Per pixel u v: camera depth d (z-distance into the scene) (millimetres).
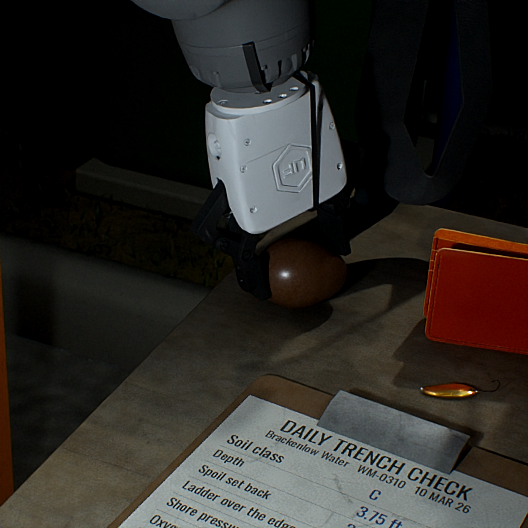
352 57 2393
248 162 877
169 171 2697
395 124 1015
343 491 773
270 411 846
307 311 977
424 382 895
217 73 842
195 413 846
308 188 915
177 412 846
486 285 915
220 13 804
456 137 1023
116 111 2688
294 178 905
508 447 830
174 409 849
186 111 2611
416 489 778
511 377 907
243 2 797
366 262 1055
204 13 779
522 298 913
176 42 2547
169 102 2619
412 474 792
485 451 819
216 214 903
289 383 879
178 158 2672
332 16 2374
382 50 997
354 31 2368
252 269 937
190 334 937
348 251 978
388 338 947
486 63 1017
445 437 816
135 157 2720
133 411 845
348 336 946
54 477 777
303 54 854
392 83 1003
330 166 920
